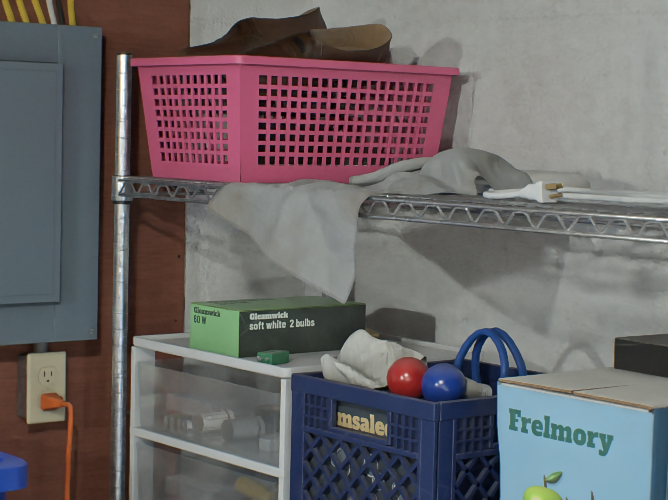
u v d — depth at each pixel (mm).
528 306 2691
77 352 2827
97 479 2869
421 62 2877
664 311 2474
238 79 2457
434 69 2668
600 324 2573
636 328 2517
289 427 2396
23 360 2738
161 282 2922
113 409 2714
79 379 2833
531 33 2672
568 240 2620
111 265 2857
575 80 2600
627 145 2522
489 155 2326
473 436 2190
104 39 2817
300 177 2556
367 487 2258
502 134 2727
